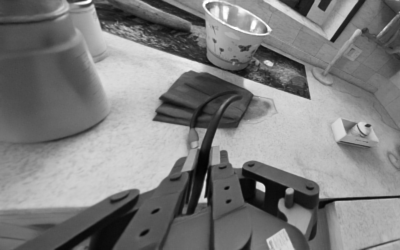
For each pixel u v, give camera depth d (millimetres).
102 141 173
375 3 596
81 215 52
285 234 53
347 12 621
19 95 115
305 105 452
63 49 120
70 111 147
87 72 145
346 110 578
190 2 503
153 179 173
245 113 311
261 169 91
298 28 630
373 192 341
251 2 541
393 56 788
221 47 327
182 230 51
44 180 136
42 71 115
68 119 150
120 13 328
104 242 55
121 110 204
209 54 357
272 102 382
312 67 726
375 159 441
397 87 849
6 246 322
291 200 72
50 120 139
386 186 379
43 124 138
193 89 272
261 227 55
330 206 278
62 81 129
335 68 785
